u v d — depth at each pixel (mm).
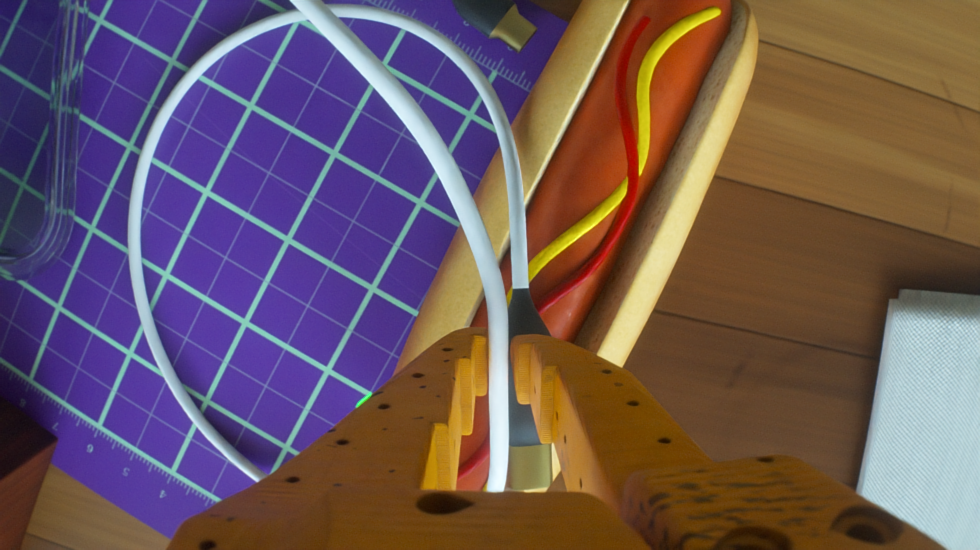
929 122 184
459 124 181
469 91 180
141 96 180
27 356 189
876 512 53
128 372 189
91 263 186
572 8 181
